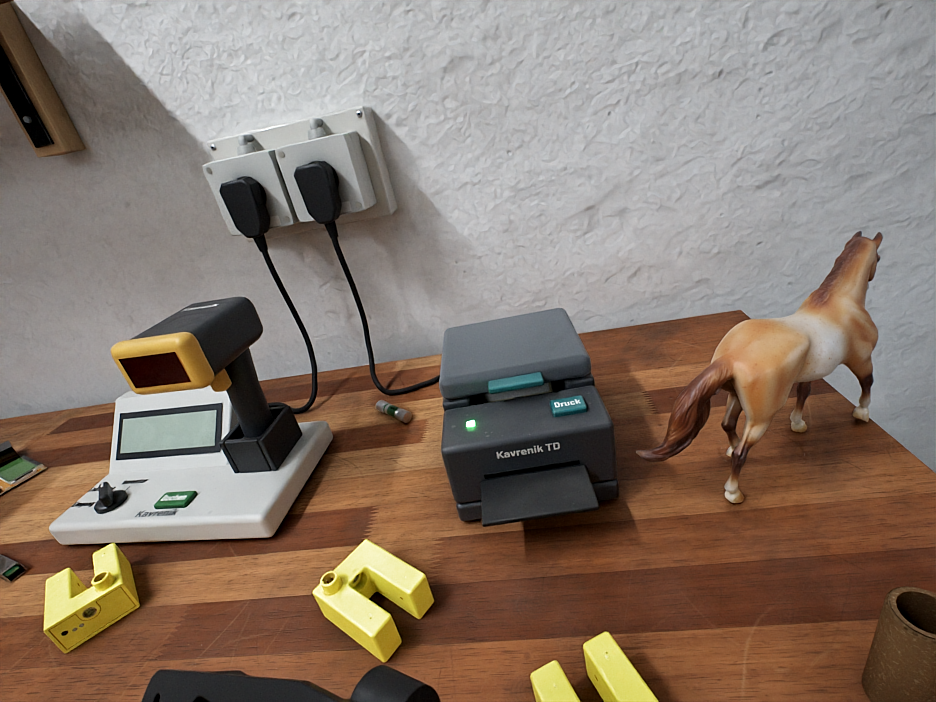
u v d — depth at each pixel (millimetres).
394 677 139
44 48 560
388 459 475
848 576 284
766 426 319
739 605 281
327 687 286
